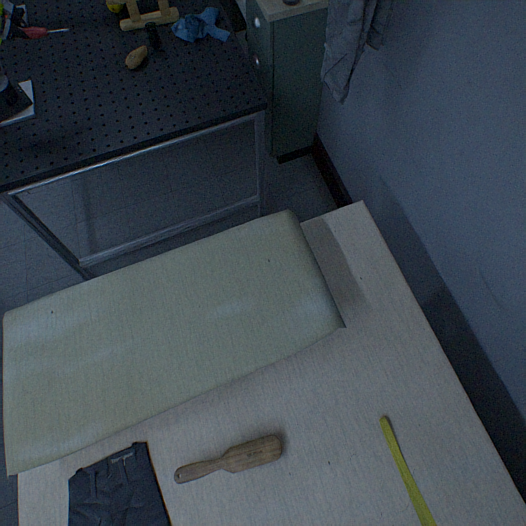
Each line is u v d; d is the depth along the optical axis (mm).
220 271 817
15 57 1489
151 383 708
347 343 924
